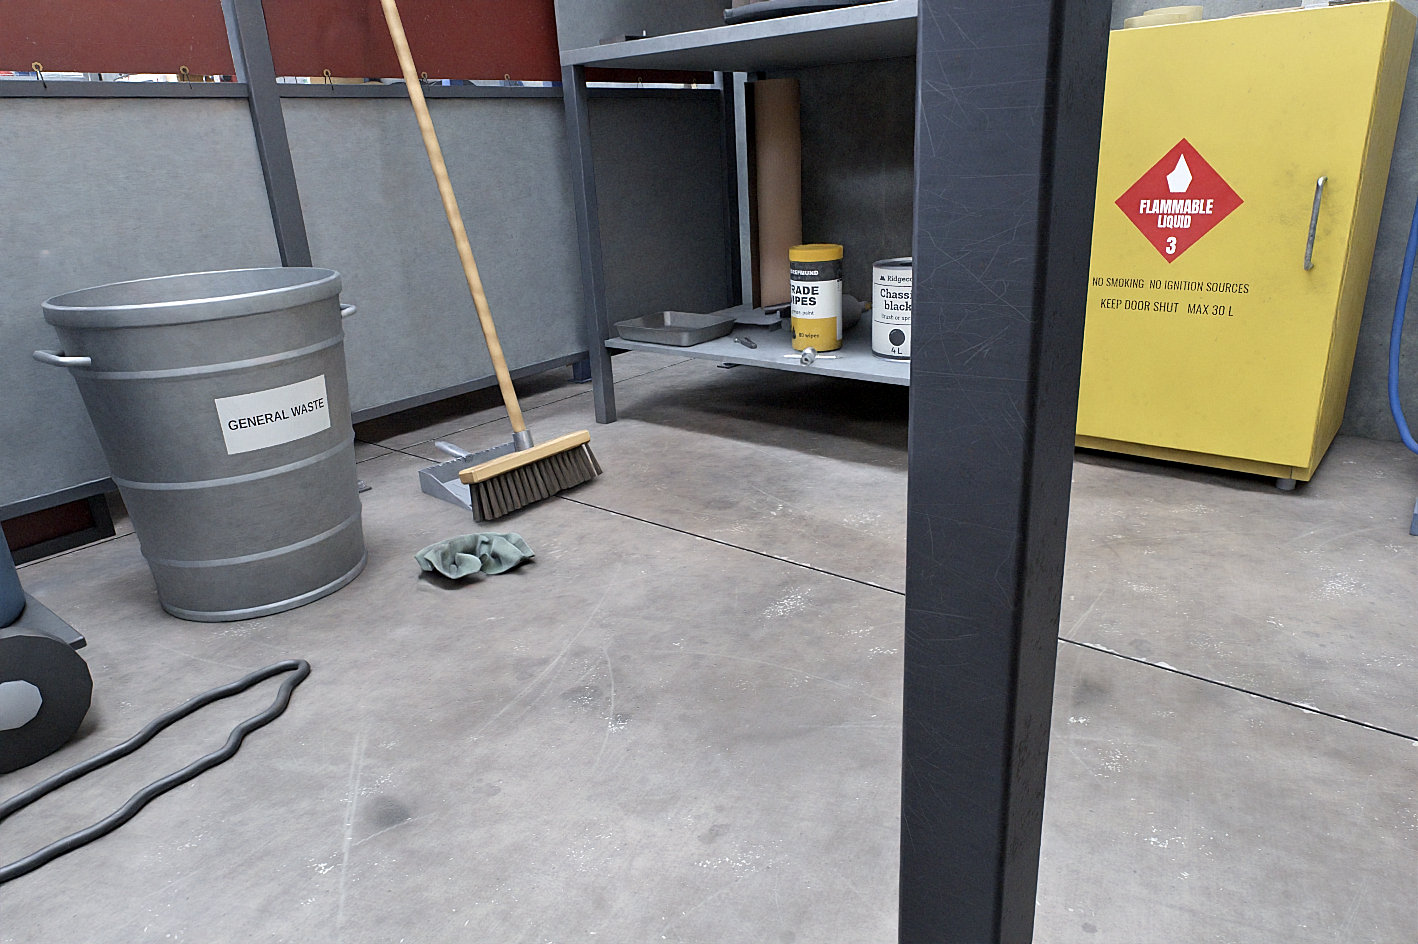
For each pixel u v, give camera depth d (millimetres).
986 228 314
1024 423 327
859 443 2125
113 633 1431
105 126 1524
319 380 1425
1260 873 860
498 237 2164
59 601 1549
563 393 2707
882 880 876
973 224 317
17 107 1431
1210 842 900
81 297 1448
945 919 420
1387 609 1301
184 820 1009
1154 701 1123
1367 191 1586
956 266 325
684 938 824
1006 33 292
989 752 378
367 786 1048
